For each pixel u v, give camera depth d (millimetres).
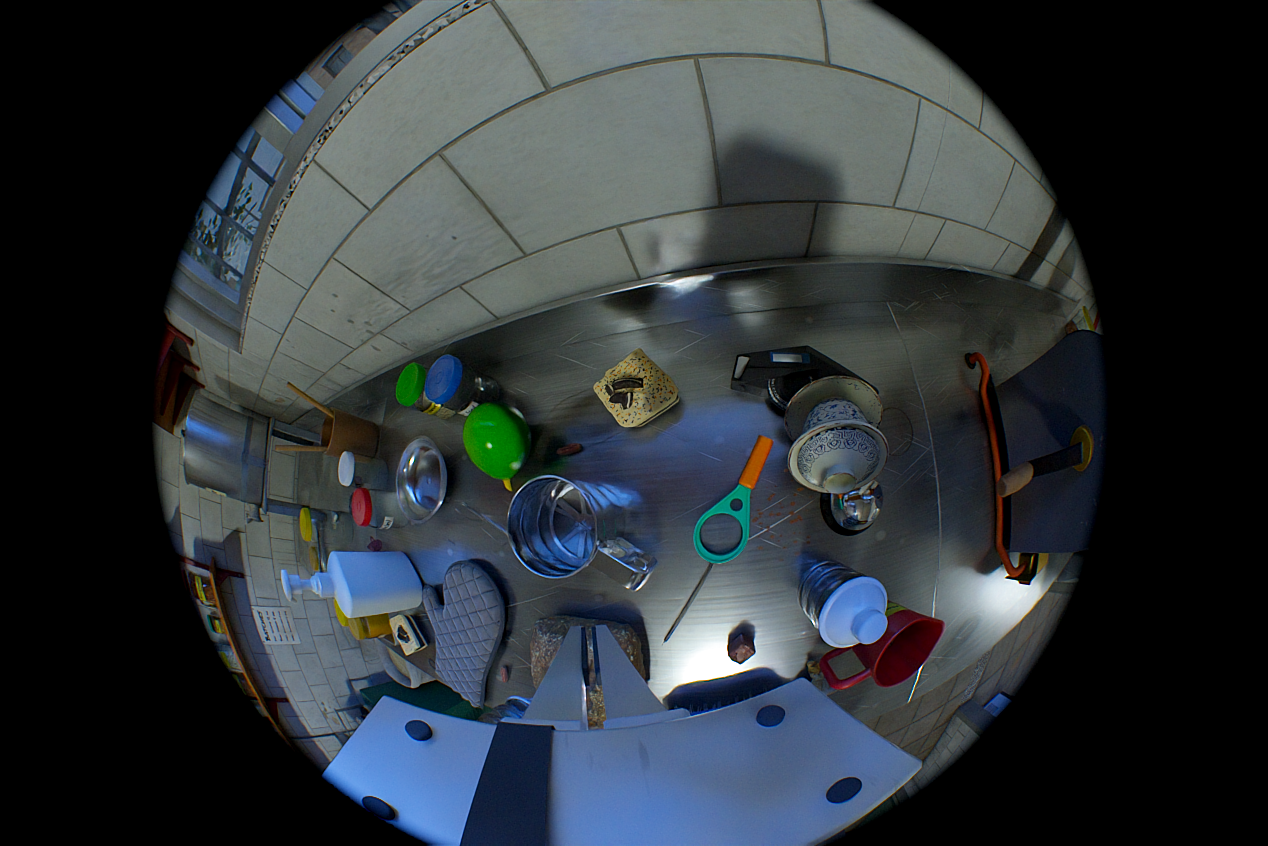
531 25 54
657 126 150
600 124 146
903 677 117
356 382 495
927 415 263
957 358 257
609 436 379
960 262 201
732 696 240
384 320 327
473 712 837
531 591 349
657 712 55
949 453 238
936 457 245
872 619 134
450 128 120
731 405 347
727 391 353
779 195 204
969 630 132
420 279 274
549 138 153
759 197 210
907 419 273
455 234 228
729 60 86
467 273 284
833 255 268
